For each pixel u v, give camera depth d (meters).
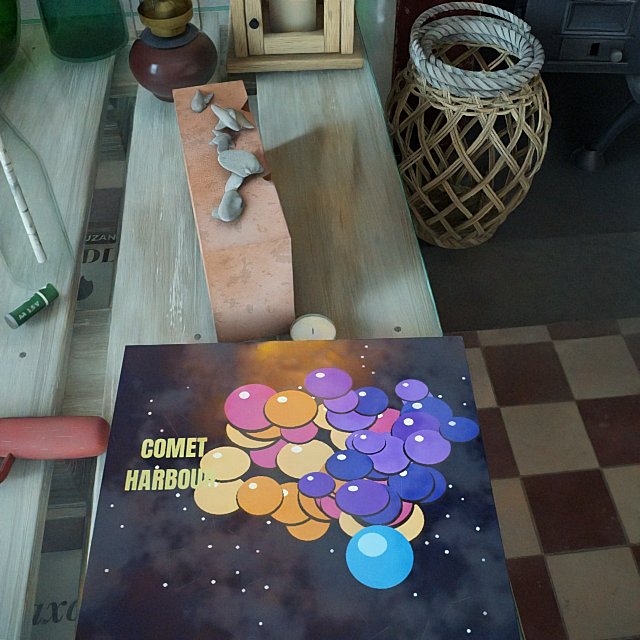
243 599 0.453
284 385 0.557
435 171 1.022
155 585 0.459
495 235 1.193
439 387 0.555
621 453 0.931
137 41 0.861
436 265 1.150
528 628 0.792
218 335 0.638
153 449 0.522
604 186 1.271
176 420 0.538
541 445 0.940
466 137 1.365
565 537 0.859
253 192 0.612
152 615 0.446
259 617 0.445
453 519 0.486
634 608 0.804
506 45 1.043
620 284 1.118
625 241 1.180
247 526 0.484
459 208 1.058
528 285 1.119
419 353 0.576
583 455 0.930
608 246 1.172
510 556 0.845
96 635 0.439
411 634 0.438
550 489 0.900
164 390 0.555
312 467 0.512
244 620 0.444
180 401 0.549
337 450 0.521
